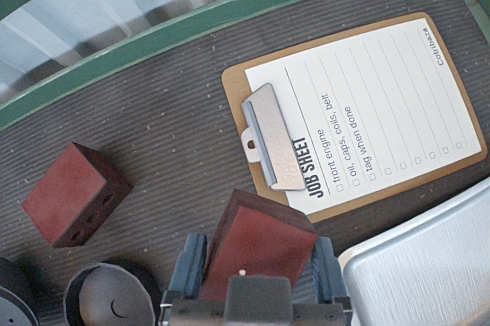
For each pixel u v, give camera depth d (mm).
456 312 277
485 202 287
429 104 311
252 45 347
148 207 340
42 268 347
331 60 329
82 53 420
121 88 360
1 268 290
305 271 313
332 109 323
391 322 286
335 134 320
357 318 273
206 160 338
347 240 311
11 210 361
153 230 336
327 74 328
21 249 354
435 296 283
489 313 268
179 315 162
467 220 288
